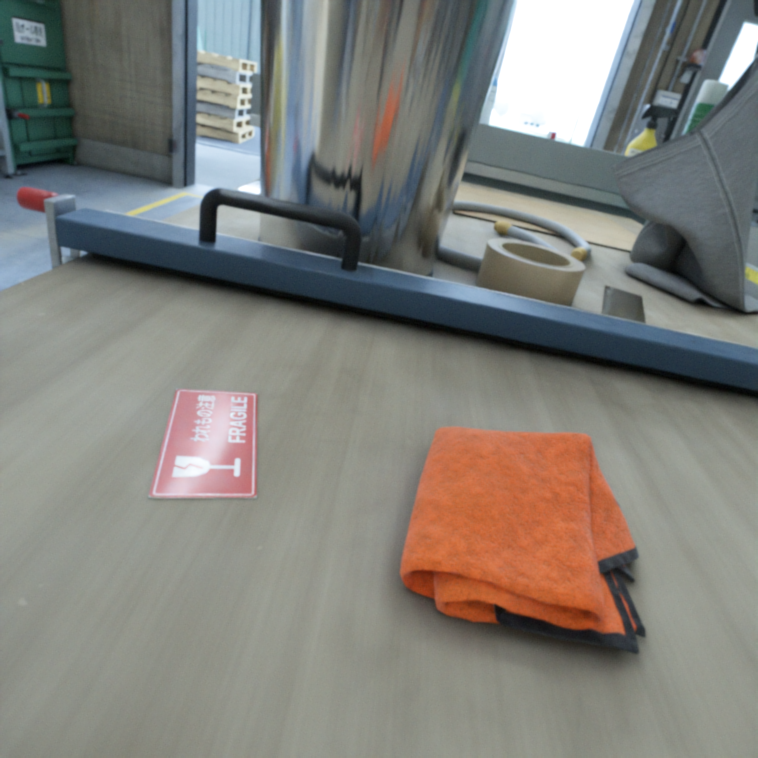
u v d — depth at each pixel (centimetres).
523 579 20.2
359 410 32.2
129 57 381.8
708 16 350.7
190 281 44.7
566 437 27.0
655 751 17.5
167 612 18.3
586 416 37.3
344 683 17.4
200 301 41.5
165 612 18.3
